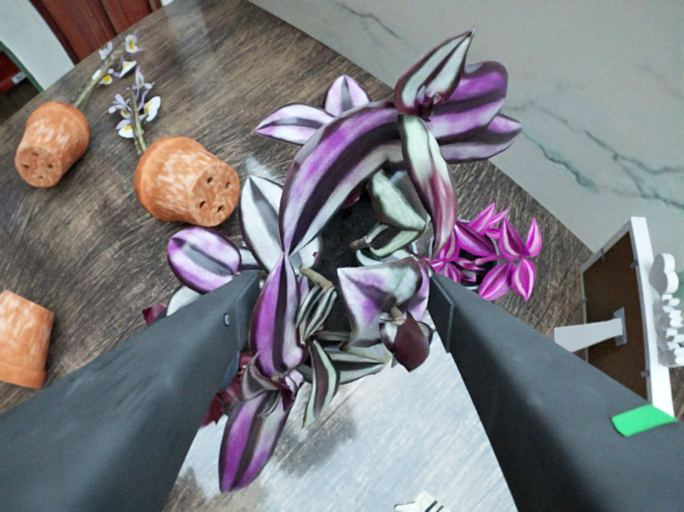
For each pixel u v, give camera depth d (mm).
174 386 70
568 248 565
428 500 432
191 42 693
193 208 448
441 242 93
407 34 539
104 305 503
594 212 511
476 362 91
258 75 660
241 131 614
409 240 197
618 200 460
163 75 659
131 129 588
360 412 472
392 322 142
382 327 140
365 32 598
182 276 152
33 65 735
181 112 626
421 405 478
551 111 455
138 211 557
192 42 693
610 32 317
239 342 118
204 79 655
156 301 510
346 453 453
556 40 374
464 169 605
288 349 150
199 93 642
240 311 118
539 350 80
